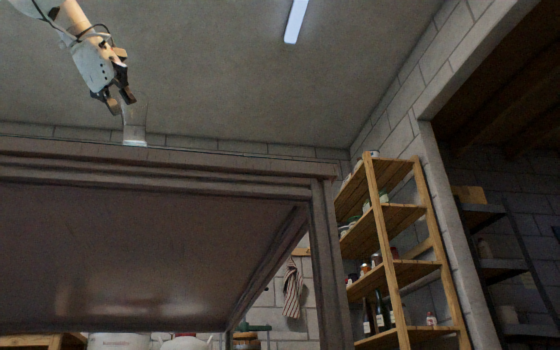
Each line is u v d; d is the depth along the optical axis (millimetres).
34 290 1107
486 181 3609
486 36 1903
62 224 711
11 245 797
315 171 577
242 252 869
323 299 495
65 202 635
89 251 838
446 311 2057
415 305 2343
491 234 3327
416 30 2400
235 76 2701
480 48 1965
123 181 522
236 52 2518
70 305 1281
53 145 518
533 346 2899
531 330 1925
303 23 2337
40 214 672
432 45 2318
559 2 2546
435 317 2146
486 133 3682
